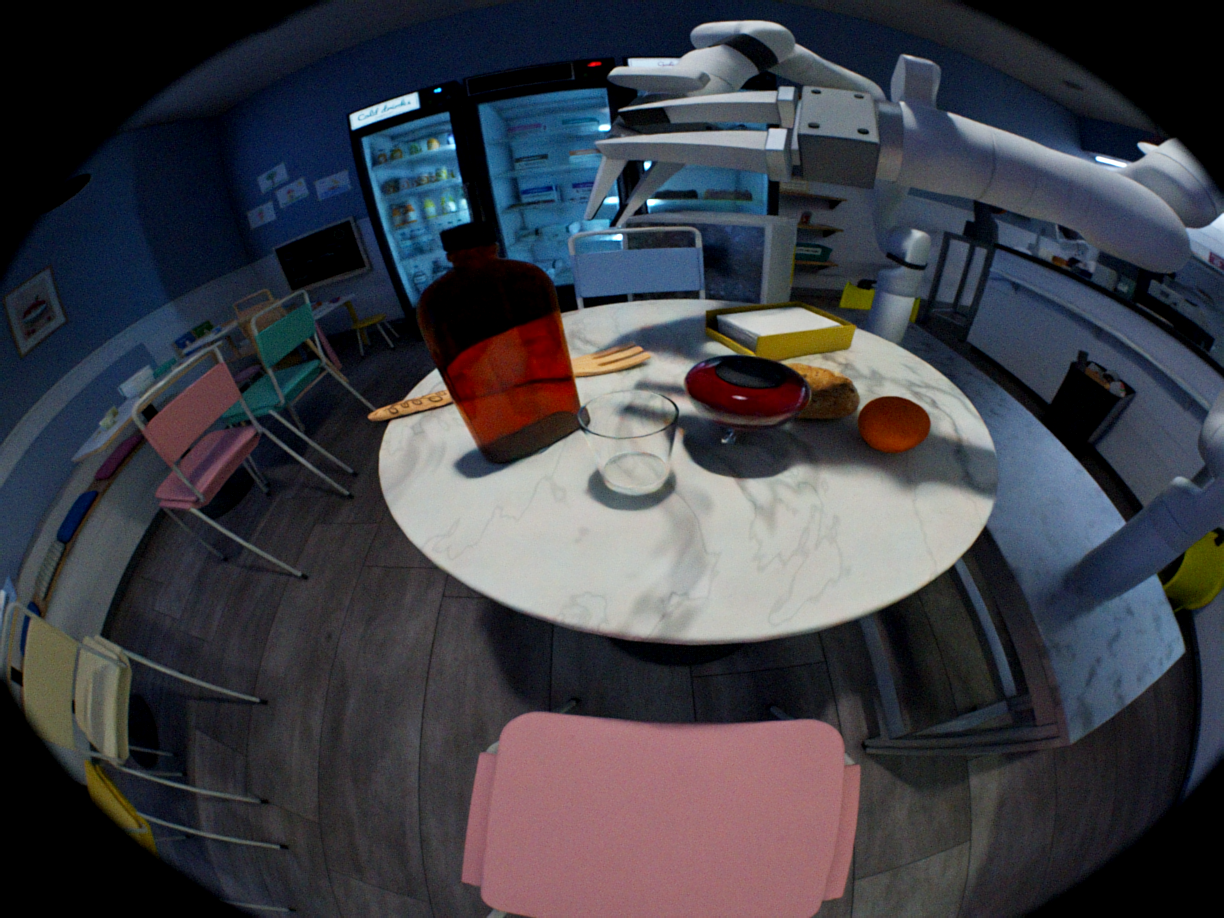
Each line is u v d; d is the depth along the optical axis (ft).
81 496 2.419
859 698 2.319
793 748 1.082
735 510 0.883
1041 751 1.432
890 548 0.769
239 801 1.139
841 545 0.789
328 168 4.861
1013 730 0.835
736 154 0.501
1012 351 5.365
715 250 3.495
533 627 3.003
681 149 0.530
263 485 4.214
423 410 1.289
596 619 0.702
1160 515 0.651
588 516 0.894
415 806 1.682
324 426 5.580
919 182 0.443
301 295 7.770
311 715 2.191
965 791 1.419
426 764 2.011
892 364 1.390
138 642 2.247
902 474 0.933
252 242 5.916
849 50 2.527
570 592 0.748
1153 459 2.689
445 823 1.594
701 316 1.784
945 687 2.228
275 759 1.724
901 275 2.127
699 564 0.783
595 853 0.767
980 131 0.256
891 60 2.465
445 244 0.609
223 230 4.889
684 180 6.300
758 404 0.807
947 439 1.030
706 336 1.593
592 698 2.524
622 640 2.847
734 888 0.587
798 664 2.618
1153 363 2.233
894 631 2.709
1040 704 0.771
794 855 0.690
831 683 2.456
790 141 0.454
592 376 1.371
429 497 0.964
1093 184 0.192
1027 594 1.038
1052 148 3.061
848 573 0.735
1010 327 5.212
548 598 0.739
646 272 3.256
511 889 0.580
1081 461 3.968
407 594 3.242
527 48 3.005
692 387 0.871
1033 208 0.349
